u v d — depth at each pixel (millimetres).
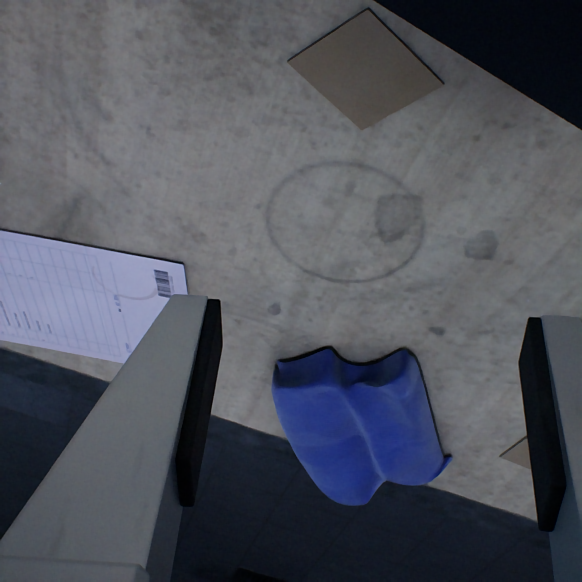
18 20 390
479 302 465
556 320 157
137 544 123
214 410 604
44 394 2634
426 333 493
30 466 3029
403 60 362
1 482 3180
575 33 305
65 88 414
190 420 142
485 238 429
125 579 116
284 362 544
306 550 3067
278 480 2729
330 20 357
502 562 2818
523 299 456
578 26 303
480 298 462
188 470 138
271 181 431
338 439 547
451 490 617
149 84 402
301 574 3231
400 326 494
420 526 2756
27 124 437
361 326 501
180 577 3506
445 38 317
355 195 426
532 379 151
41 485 130
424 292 468
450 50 356
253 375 562
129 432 137
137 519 125
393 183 415
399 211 428
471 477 598
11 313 565
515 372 503
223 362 558
